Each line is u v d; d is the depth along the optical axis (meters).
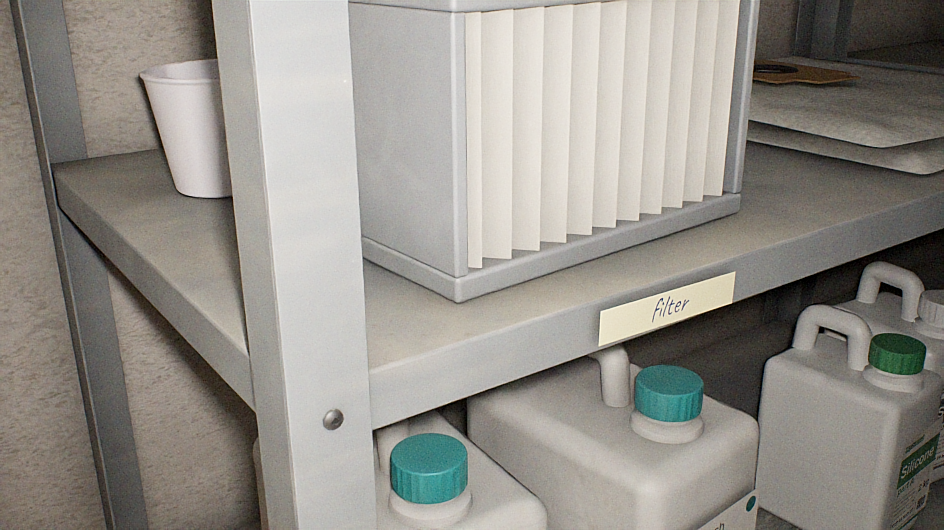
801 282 1.271
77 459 0.767
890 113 0.694
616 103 0.454
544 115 0.434
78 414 0.757
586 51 0.434
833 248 0.527
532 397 0.644
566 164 0.441
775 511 0.869
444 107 0.387
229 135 0.323
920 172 0.618
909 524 0.841
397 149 0.423
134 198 0.587
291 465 0.345
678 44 0.479
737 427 0.608
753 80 0.847
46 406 0.739
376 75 0.423
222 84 0.318
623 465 0.567
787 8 1.144
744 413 0.623
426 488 0.499
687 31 0.476
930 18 1.343
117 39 0.690
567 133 0.435
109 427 0.768
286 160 0.305
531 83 0.416
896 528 0.802
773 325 1.298
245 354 0.373
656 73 0.473
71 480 0.770
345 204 0.323
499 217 0.427
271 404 0.348
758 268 0.489
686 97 0.488
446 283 0.417
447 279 0.416
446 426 0.609
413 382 0.370
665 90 0.475
